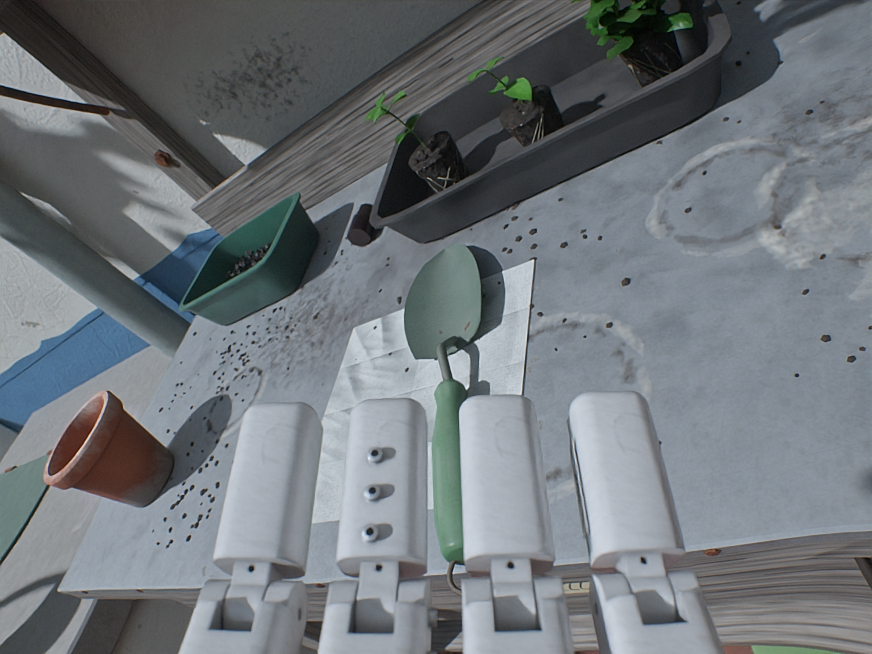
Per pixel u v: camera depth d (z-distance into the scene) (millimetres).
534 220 472
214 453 570
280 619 80
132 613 817
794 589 325
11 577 992
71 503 1025
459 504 304
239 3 677
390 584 85
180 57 744
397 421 100
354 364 506
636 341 334
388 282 562
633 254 379
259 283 673
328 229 749
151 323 1082
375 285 575
